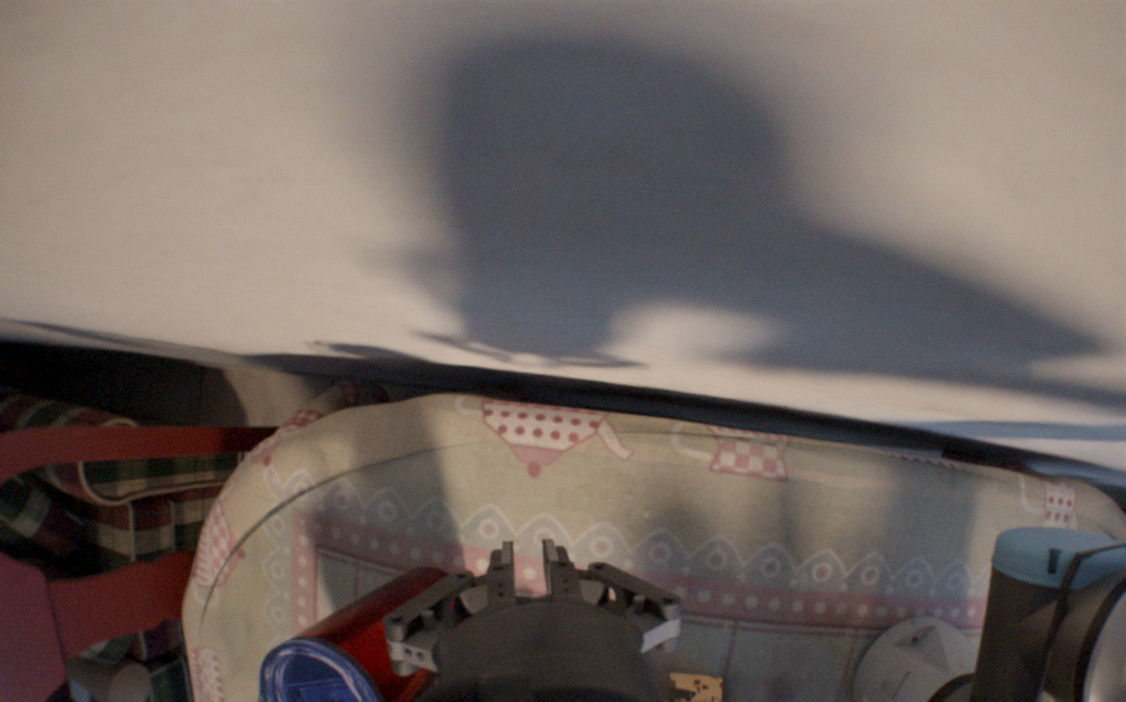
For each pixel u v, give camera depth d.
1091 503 0.367
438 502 0.385
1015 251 0.057
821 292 0.099
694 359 0.222
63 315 0.236
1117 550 0.180
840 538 0.377
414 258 0.111
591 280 0.118
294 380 1.154
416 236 0.095
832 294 0.099
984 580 0.376
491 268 0.116
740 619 0.382
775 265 0.089
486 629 0.131
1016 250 0.057
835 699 0.383
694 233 0.080
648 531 0.381
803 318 0.123
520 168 0.063
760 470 0.372
